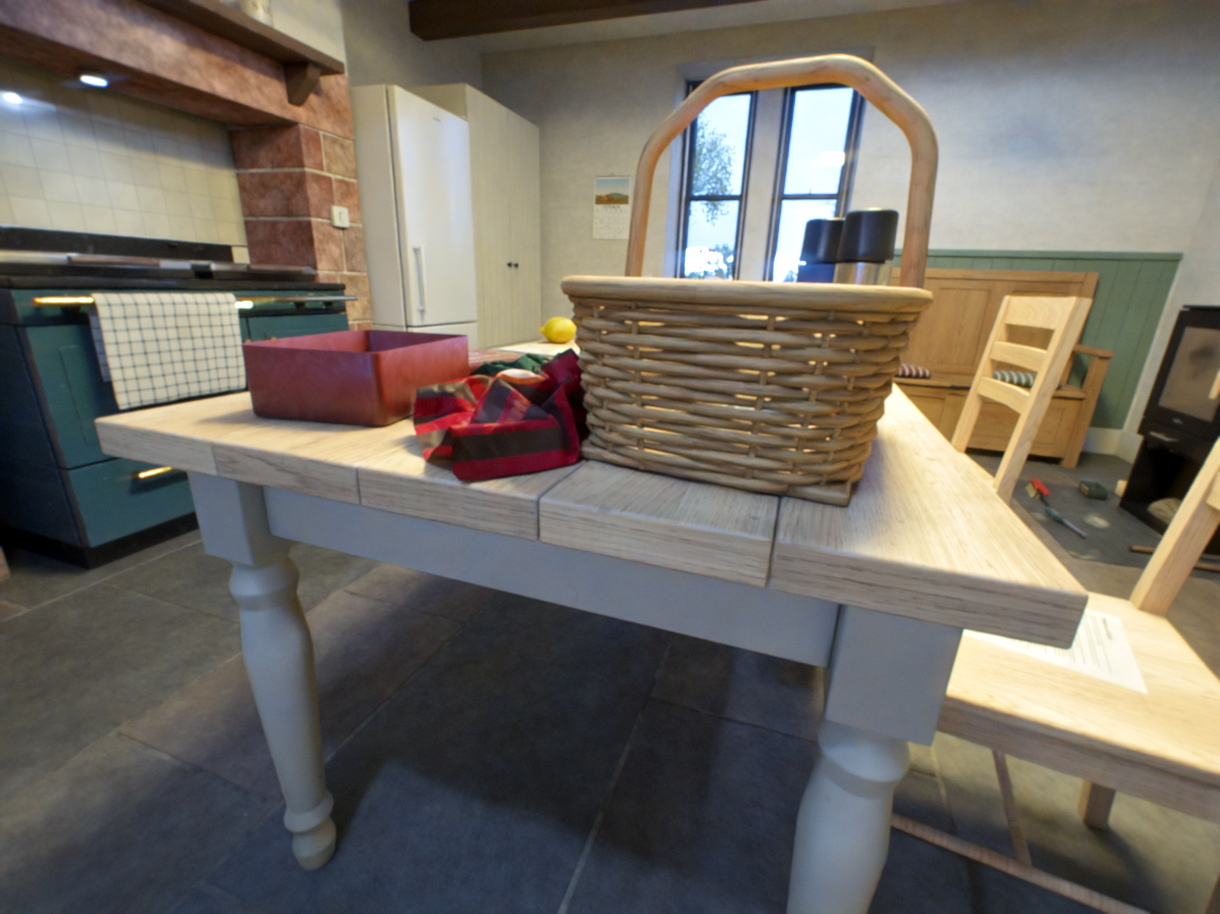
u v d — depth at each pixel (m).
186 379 1.730
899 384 3.322
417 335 0.806
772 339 0.388
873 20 3.256
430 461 0.496
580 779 1.046
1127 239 3.155
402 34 3.338
